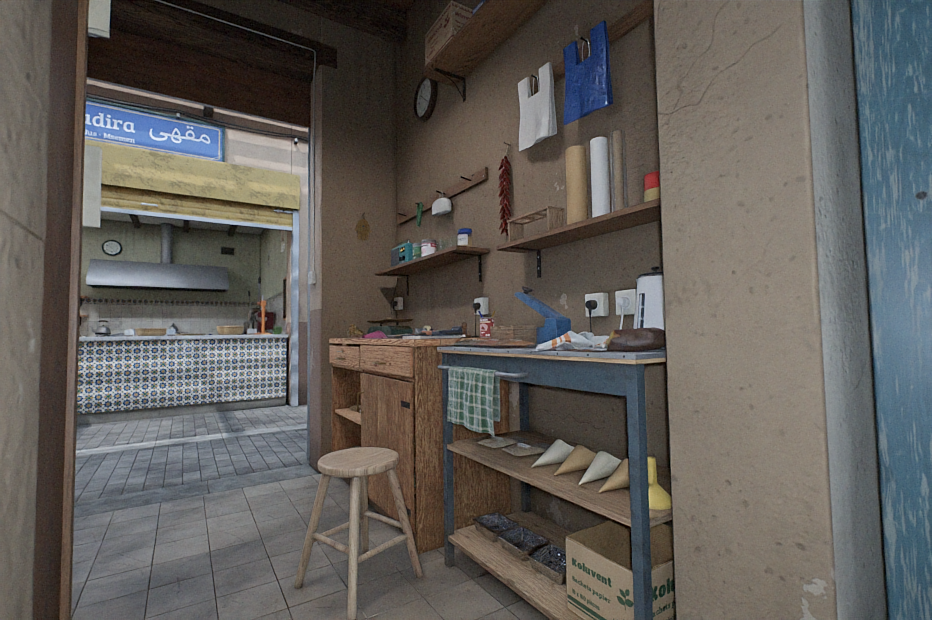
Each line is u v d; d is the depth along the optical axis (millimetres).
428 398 1883
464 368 1539
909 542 638
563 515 1803
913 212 642
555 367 1240
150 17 2569
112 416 4786
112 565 1773
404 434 1901
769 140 785
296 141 5846
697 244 893
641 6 1503
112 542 1974
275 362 5678
